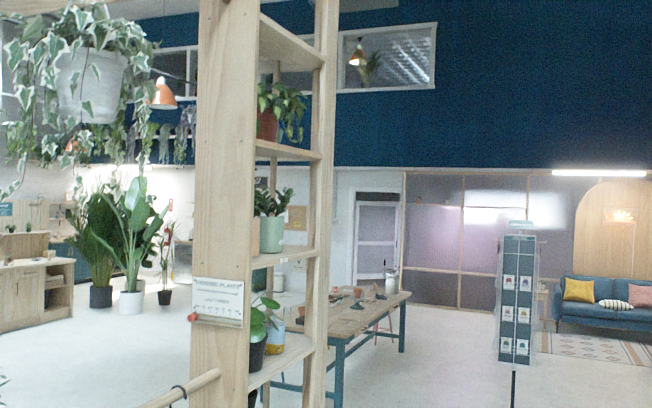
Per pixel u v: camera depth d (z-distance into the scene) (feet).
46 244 26.332
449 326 26.736
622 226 27.095
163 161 33.871
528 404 16.719
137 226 26.492
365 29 28.432
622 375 19.918
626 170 24.875
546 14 24.969
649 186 26.603
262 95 5.099
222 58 4.838
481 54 26.152
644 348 23.780
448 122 26.830
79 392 16.428
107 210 27.514
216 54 4.863
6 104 31.645
